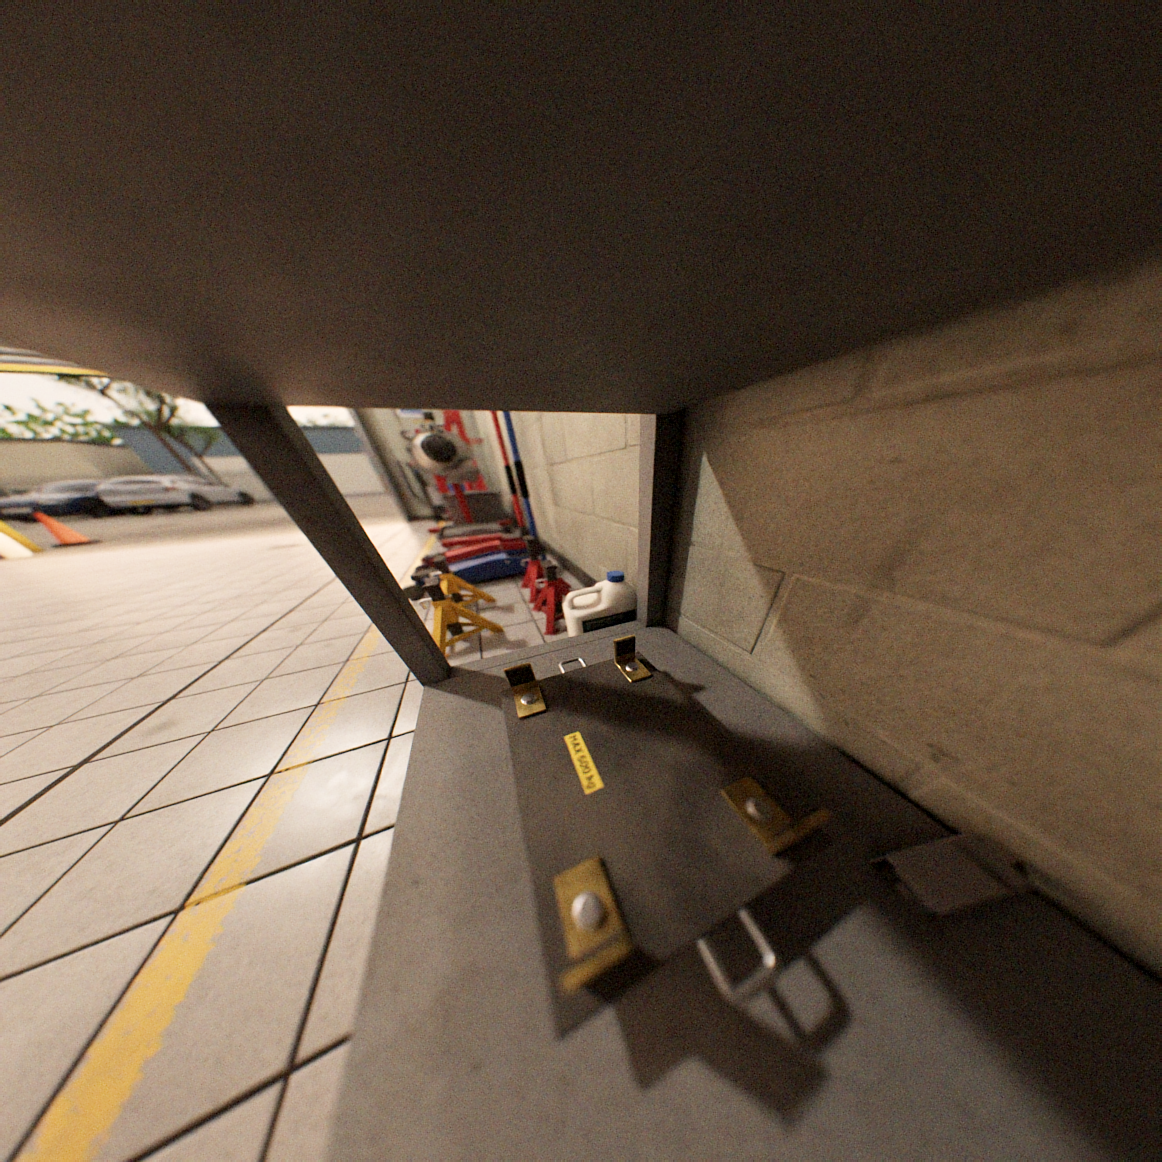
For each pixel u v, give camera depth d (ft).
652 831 0.846
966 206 0.314
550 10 0.166
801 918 0.766
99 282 0.353
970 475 0.690
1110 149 0.262
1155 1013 0.612
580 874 0.751
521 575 4.897
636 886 0.735
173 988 0.963
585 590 2.382
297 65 0.182
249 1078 0.807
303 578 5.426
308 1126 0.742
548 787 0.982
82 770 1.769
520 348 0.594
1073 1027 0.602
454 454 5.540
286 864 1.267
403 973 0.715
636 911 0.693
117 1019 0.911
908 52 0.192
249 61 0.179
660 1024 0.630
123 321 0.432
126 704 2.320
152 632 3.554
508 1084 0.577
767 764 1.166
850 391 0.841
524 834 0.856
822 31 0.180
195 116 0.204
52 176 0.236
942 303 0.511
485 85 0.196
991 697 0.775
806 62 0.194
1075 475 0.572
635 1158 0.509
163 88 0.189
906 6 0.172
